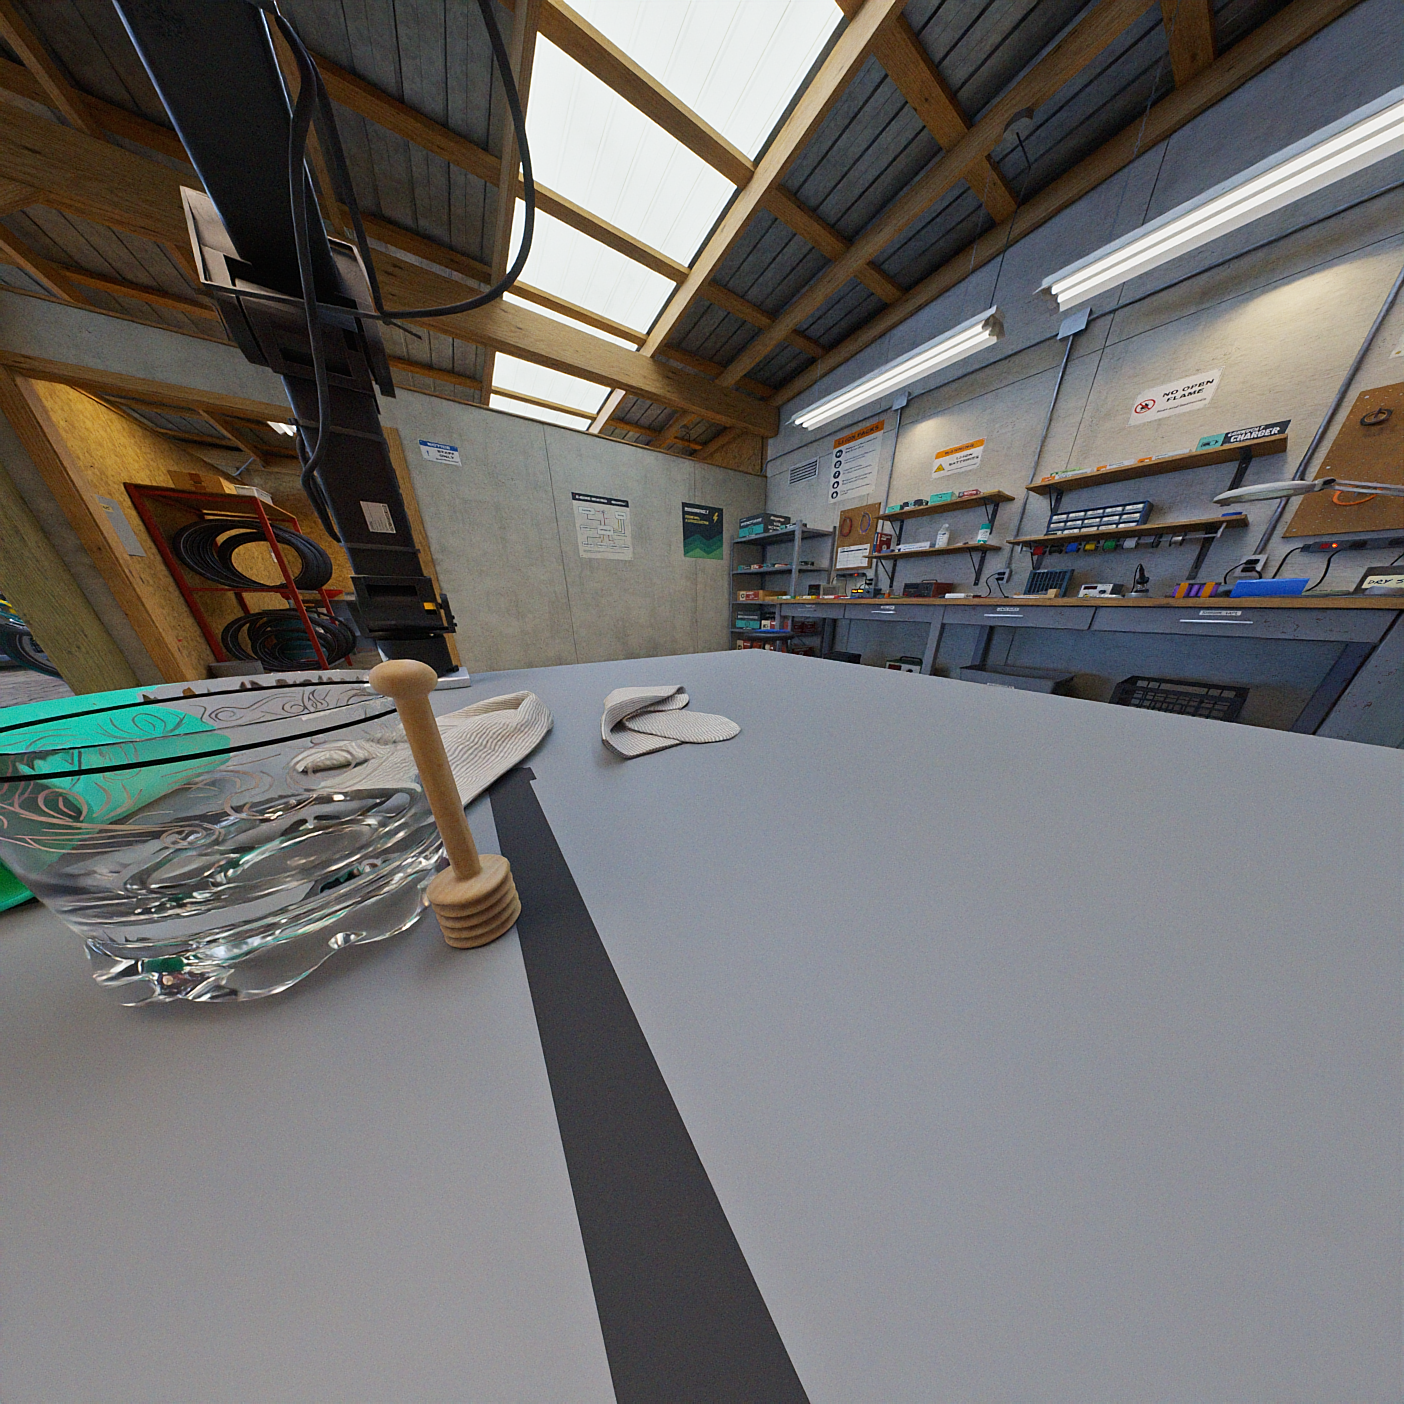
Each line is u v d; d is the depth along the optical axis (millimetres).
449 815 97
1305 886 132
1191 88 1431
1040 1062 81
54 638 1689
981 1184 64
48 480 1643
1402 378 1266
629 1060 81
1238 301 1477
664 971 101
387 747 100
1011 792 197
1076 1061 81
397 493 336
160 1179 64
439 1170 65
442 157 1593
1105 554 1921
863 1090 76
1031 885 132
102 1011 90
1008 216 1904
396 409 2163
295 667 3139
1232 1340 51
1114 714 335
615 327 2533
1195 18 1283
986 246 1994
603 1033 86
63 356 1582
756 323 2538
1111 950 107
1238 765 231
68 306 1555
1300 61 1290
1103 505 1890
